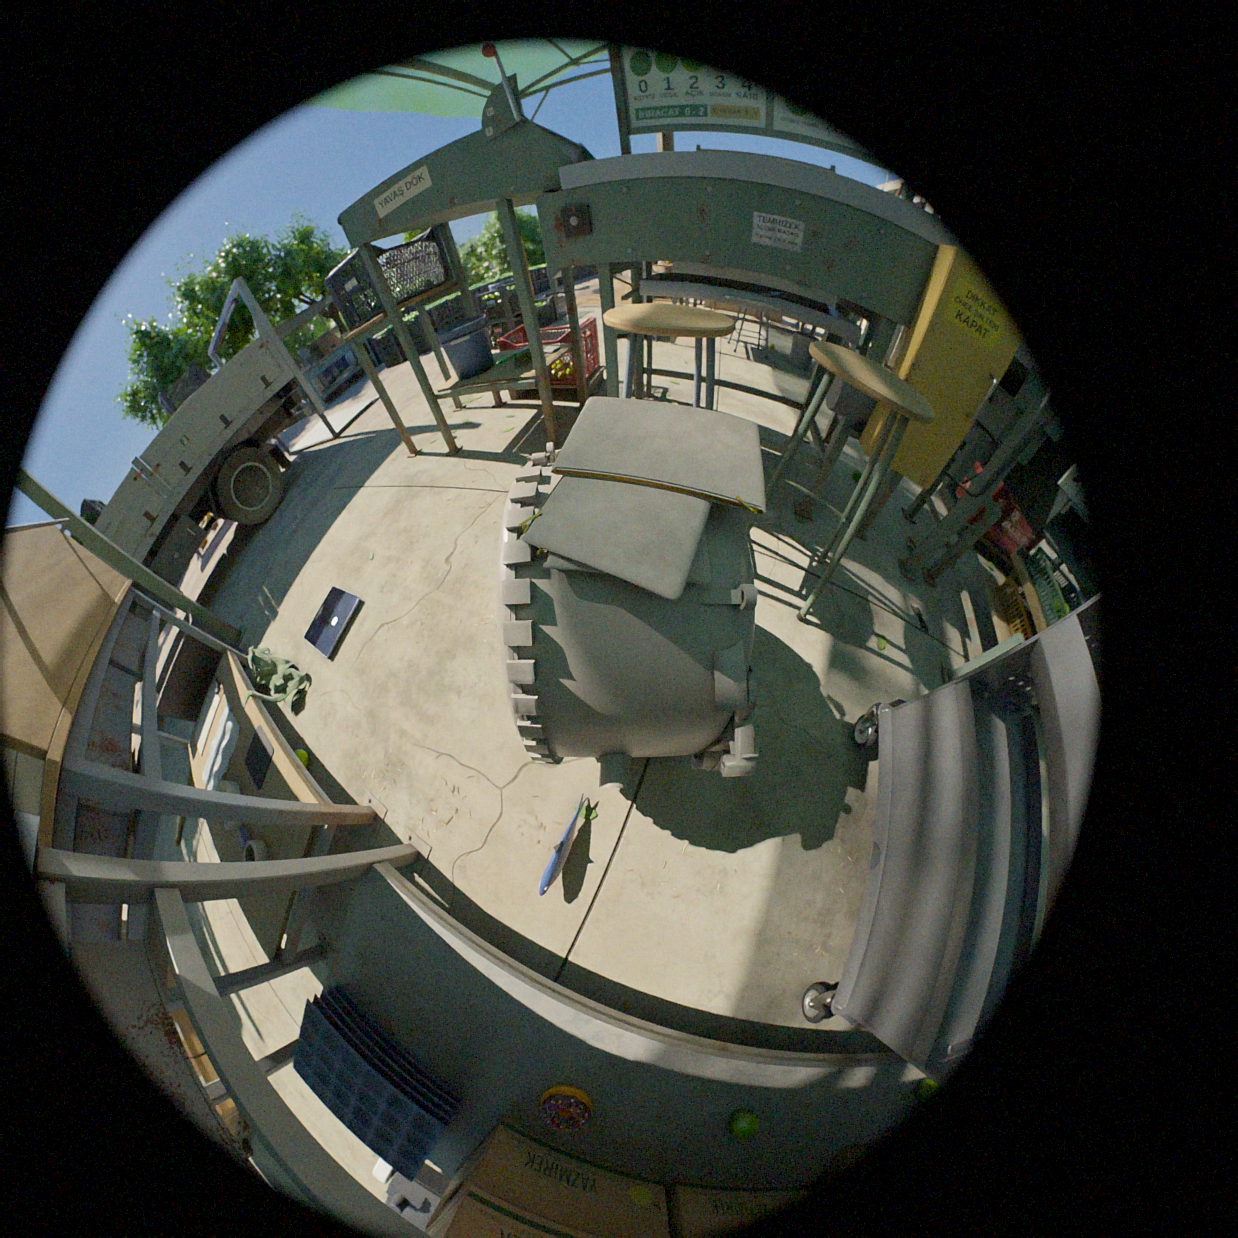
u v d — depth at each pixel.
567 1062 0.292
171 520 1.277
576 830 0.647
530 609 0.319
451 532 1.139
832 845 0.474
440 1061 0.307
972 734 0.191
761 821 0.555
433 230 0.654
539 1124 0.224
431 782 0.759
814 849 0.487
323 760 0.854
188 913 0.648
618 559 0.262
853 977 0.239
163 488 0.964
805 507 0.827
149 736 0.254
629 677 0.320
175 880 0.138
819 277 0.256
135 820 1.042
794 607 0.735
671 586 0.242
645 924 0.527
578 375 1.205
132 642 0.424
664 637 0.300
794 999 0.340
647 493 0.279
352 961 0.416
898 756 0.369
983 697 0.209
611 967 0.497
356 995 0.379
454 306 3.116
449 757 0.778
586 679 0.329
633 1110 0.218
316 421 3.379
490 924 0.585
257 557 1.716
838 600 0.705
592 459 0.303
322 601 1.188
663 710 0.333
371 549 1.239
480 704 0.821
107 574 0.348
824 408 1.134
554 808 0.677
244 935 0.604
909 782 0.318
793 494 0.900
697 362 0.538
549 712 0.360
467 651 0.898
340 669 0.991
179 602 0.897
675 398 1.301
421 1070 0.290
